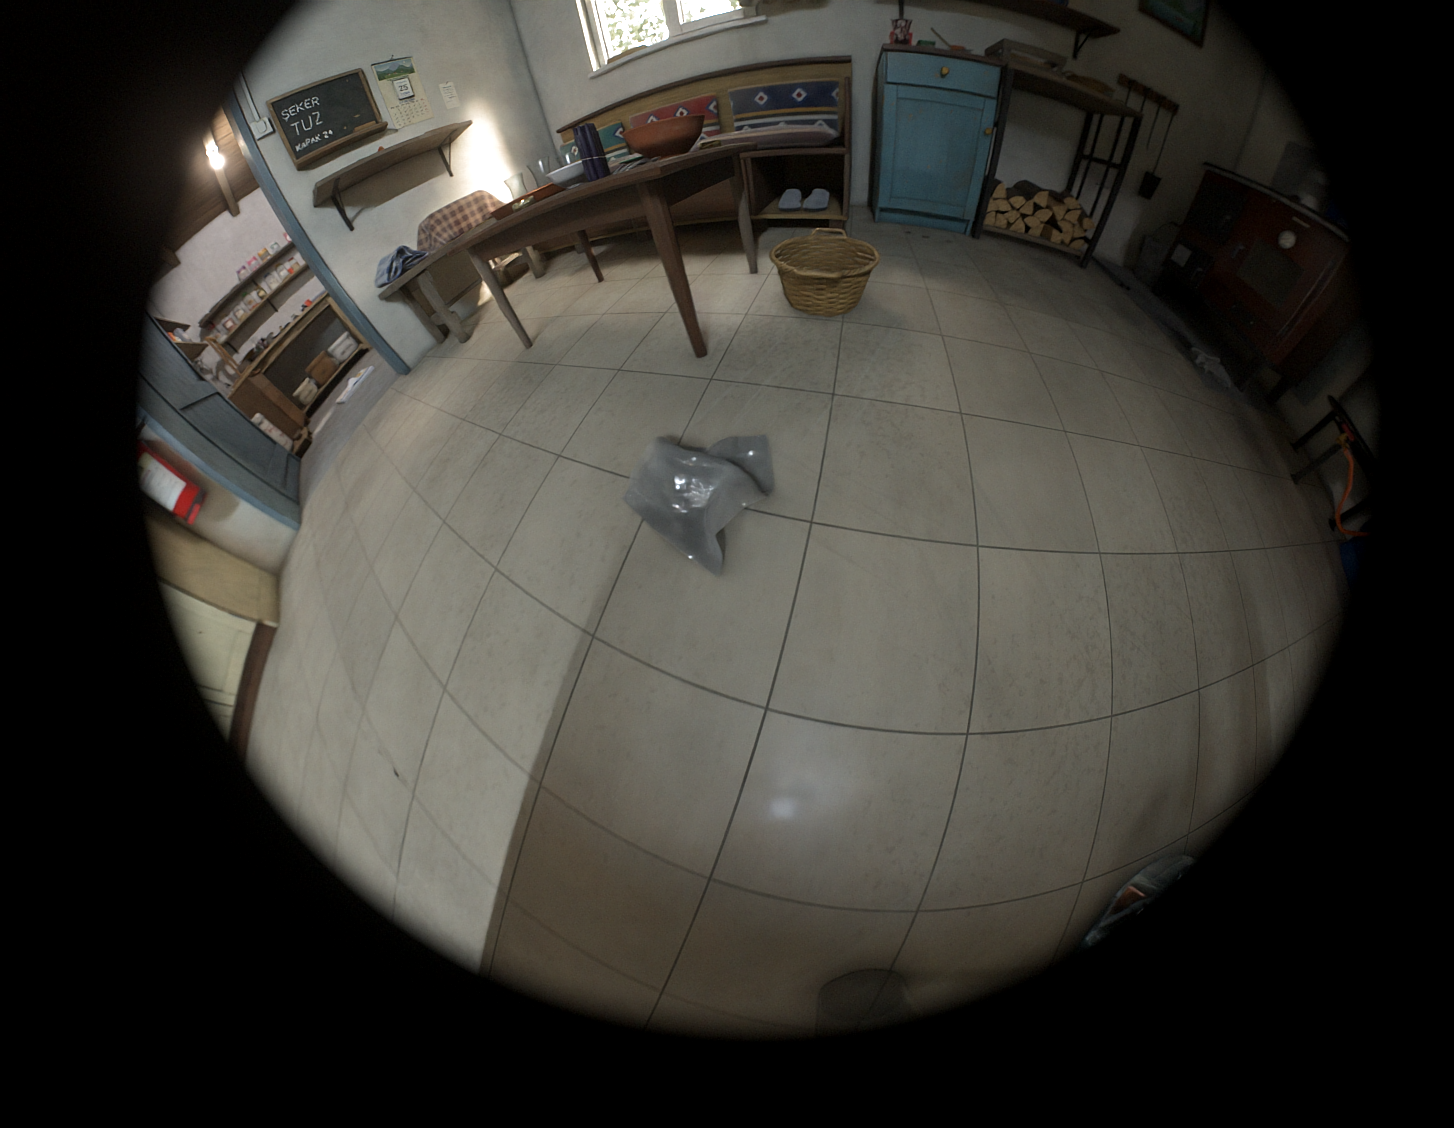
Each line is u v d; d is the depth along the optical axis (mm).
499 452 547
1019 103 717
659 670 291
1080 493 347
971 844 99
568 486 476
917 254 946
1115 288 805
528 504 457
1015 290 763
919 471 428
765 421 523
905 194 1061
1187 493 268
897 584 331
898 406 512
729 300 811
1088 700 164
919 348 607
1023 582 293
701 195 1077
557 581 367
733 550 388
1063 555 298
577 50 880
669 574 372
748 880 111
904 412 502
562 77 1015
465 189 994
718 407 556
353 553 372
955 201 1001
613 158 1365
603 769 202
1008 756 161
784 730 238
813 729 235
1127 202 749
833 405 530
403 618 295
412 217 780
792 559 372
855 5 616
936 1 488
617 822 155
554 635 315
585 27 775
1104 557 273
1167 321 633
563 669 285
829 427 500
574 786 180
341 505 479
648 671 290
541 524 431
